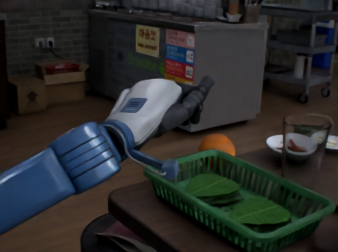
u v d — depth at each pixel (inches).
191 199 28.43
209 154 36.31
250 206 29.83
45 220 84.09
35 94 145.67
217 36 125.57
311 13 162.48
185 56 125.68
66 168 23.51
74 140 23.24
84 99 163.90
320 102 174.00
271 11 171.85
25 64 156.80
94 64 168.08
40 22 155.69
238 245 26.61
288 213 29.03
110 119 26.93
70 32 163.52
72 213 87.06
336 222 30.22
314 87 198.61
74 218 85.29
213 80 31.67
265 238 24.37
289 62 241.87
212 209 27.14
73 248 75.79
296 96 181.58
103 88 165.58
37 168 22.88
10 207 22.45
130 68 148.99
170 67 131.88
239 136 132.93
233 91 135.46
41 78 153.90
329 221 30.35
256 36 134.87
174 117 28.61
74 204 90.51
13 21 149.86
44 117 143.95
